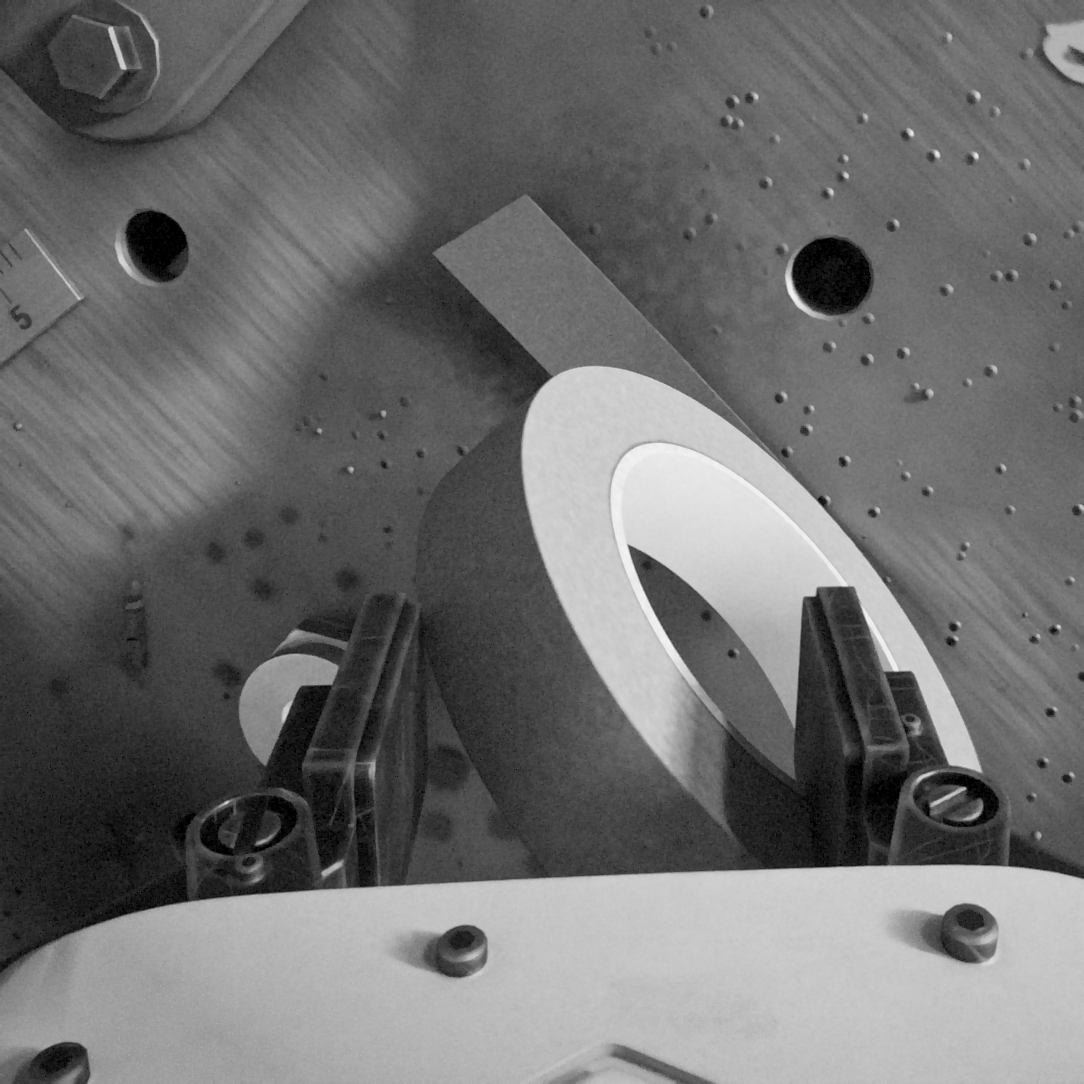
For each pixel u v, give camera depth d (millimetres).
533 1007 96
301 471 281
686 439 233
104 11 250
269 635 291
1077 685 263
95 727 304
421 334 270
